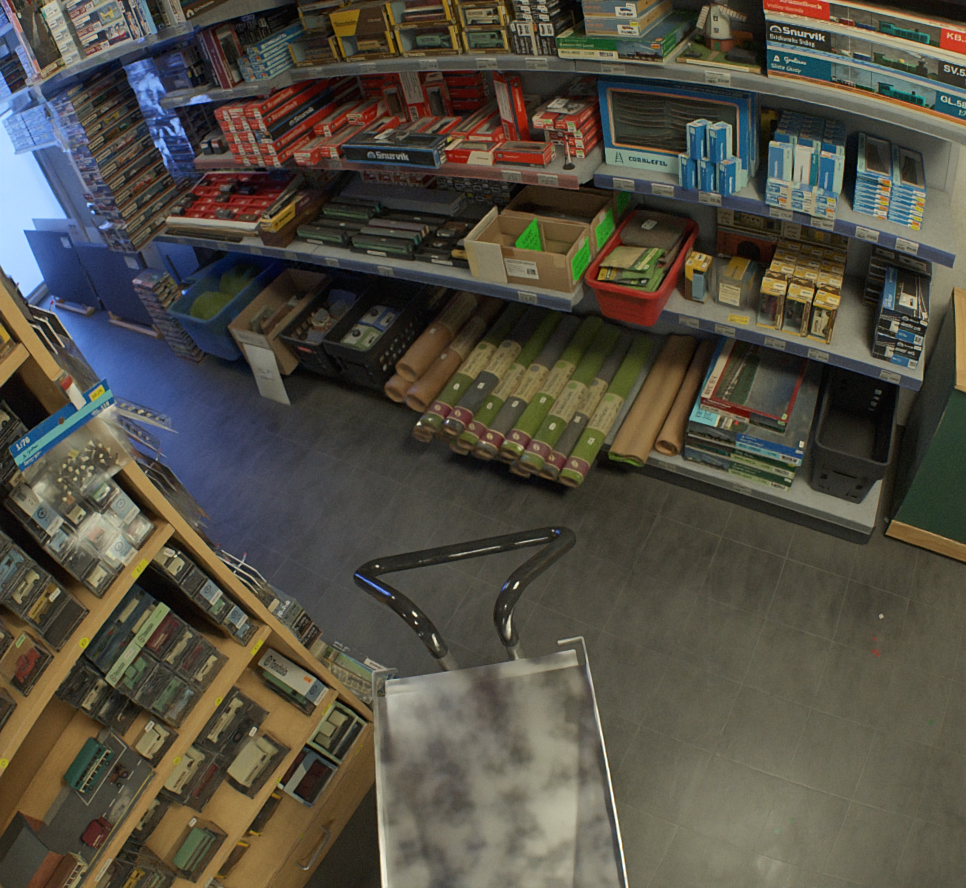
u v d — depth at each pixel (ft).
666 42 4.230
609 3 4.160
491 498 7.677
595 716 3.024
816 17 3.342
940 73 3.060
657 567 6.679
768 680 5.642
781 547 6.485
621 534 7.021
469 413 7.287
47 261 12.876
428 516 7.693
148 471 3.051
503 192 7.068
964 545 5.525
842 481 5.932
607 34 4.391
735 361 6.398
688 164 4.948
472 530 7.448
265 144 6.628
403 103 6.675
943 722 4.799
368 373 8.359
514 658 3.420
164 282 9.472
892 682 5.246
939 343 5.483
